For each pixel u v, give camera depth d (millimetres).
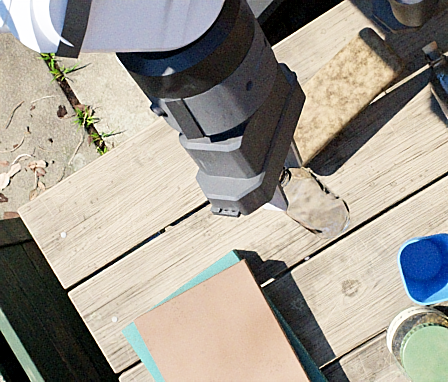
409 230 946
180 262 967
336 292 954
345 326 954
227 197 612
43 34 444
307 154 911
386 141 947
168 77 524
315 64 951
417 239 847
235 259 936
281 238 958
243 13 531
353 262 952
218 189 618
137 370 973
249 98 558
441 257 940
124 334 947
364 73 904
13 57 1796
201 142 594
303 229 955
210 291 921
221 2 480
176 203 966
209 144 591
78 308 977
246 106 560
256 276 960
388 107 946
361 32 906
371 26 946
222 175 621
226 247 963
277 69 619
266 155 616
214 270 938
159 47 478
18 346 1363
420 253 943
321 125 908
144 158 968
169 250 968
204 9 477
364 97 904
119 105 1780
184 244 966
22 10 433
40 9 430
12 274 1492
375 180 948
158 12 463
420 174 944
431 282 926
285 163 706
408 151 945
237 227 961
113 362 975
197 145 596
